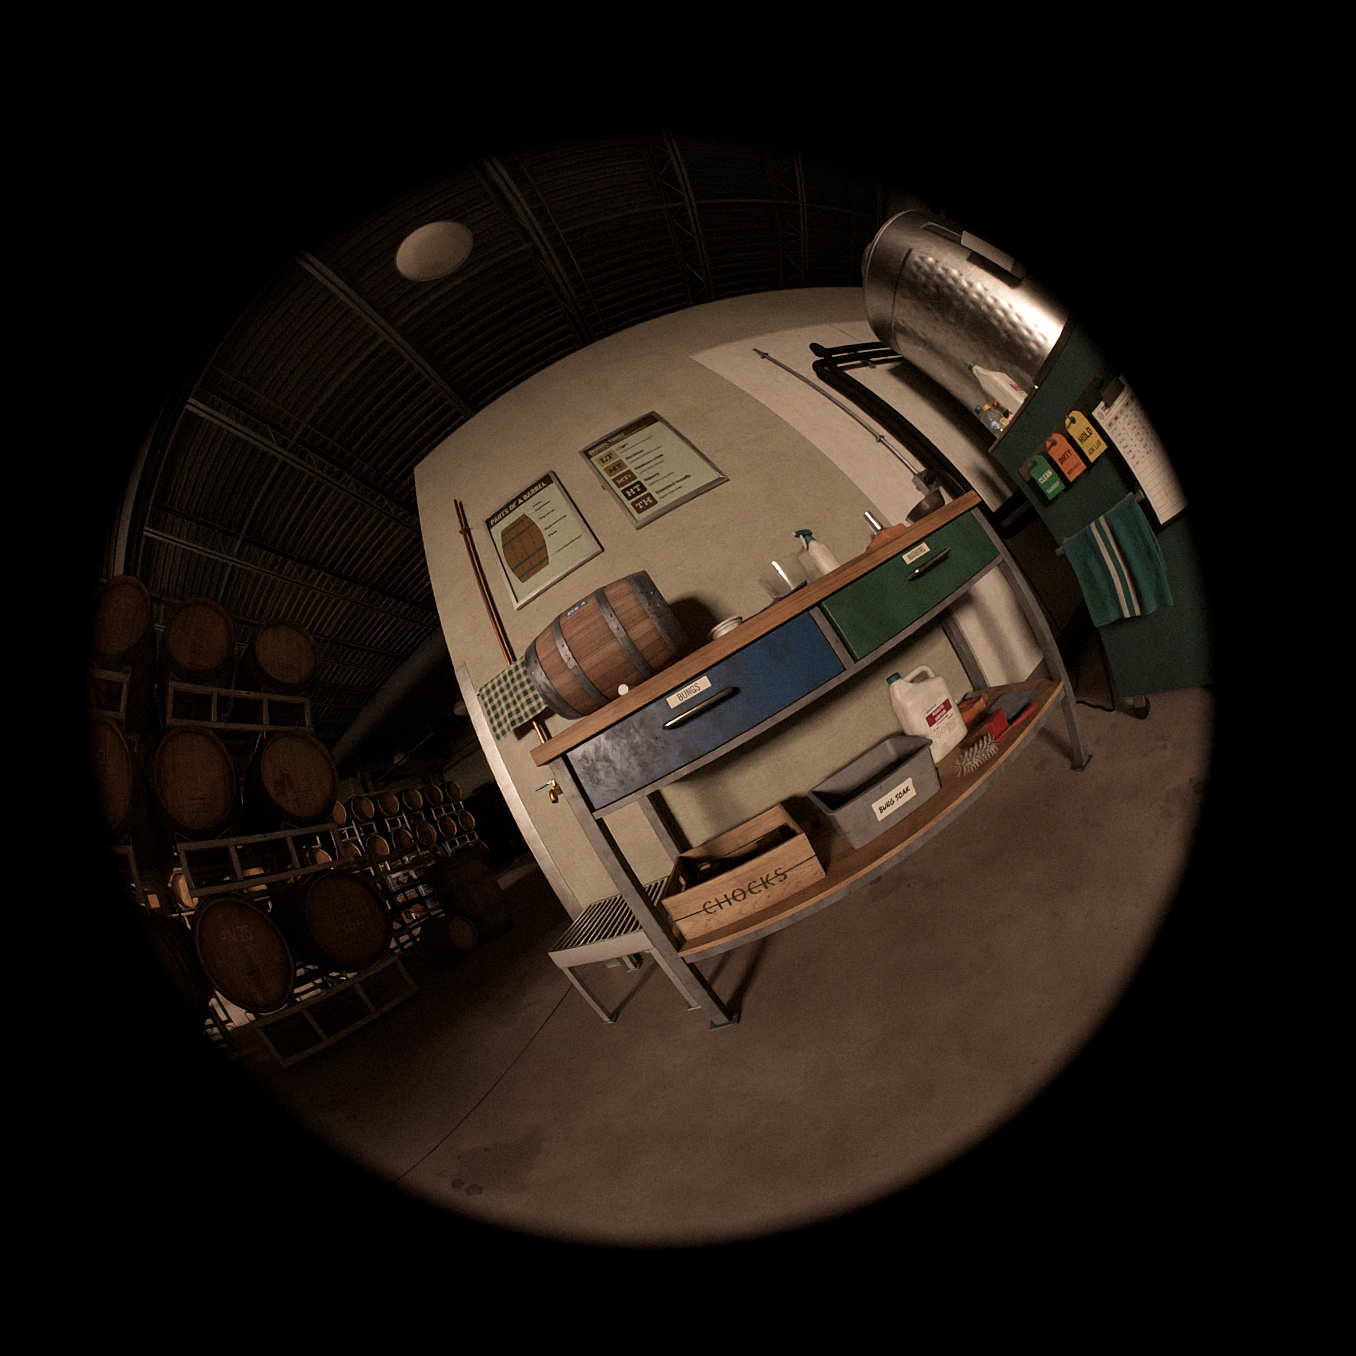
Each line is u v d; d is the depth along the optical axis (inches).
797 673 23.68
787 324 47.31
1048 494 12.28
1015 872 15.08
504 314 65.74
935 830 19.98
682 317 54.55
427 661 205.75
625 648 32.15
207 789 21.54
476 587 55.29
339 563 124.79
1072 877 8.31
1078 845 9.73
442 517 61.01
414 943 68.19
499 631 51.36
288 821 39.78
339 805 175.52
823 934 28.37
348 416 66.40
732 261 62.08
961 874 21.30
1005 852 18.22
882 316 23.08
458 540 58.35
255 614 98.35
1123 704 11.25
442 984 48.96
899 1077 6.41
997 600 34.09
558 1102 13.99
